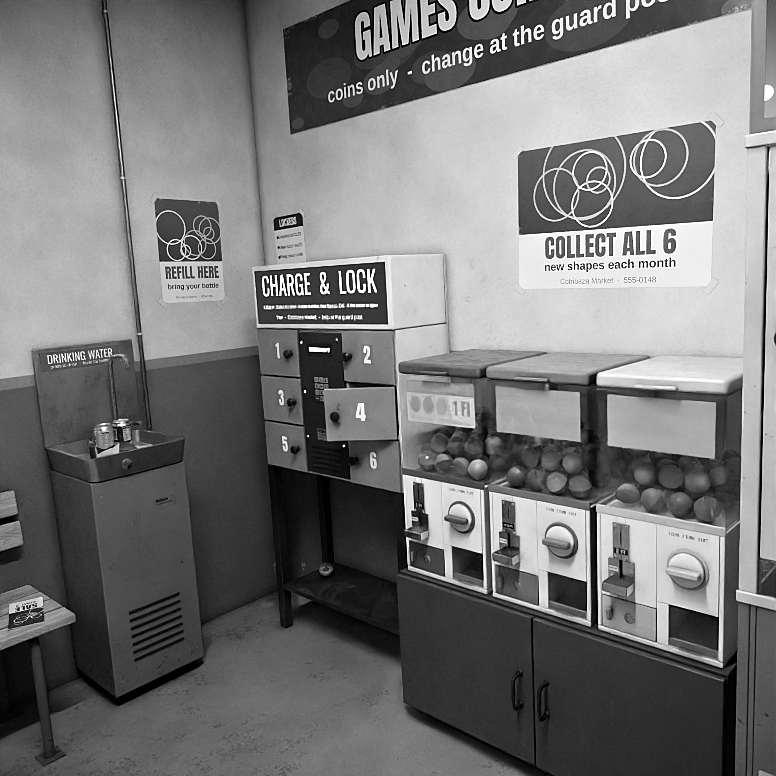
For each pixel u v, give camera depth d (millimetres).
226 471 3226
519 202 2358
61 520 2648
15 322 2538
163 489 2626
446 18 2443
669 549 1729
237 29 3125
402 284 2435
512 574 2061
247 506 3323
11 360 2536
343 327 2579
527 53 2258
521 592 2049
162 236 2927
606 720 1872
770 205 1116
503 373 1981
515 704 2072
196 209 3033
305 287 2685
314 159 2986
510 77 2314
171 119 2925
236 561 3297
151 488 2590
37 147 2555
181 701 2592
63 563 2696
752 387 1170
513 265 2409
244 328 3250
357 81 2757
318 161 2972
